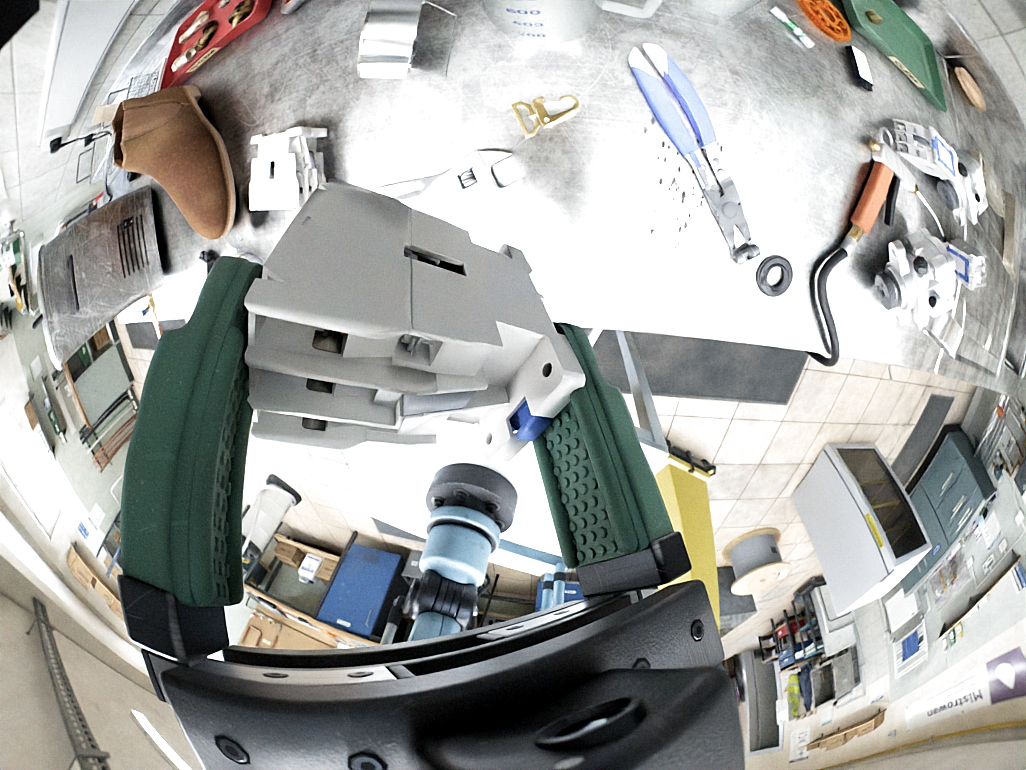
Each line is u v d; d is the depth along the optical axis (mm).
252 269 57
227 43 161
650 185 262
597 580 81
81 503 1075
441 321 73
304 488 2208
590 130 244
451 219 300
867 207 206
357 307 62
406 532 2270
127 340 1755
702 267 294
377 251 78
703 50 184
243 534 1766
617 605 70
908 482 1537
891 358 297
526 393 99
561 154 259
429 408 84
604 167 260
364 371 71
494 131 253
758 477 1602
